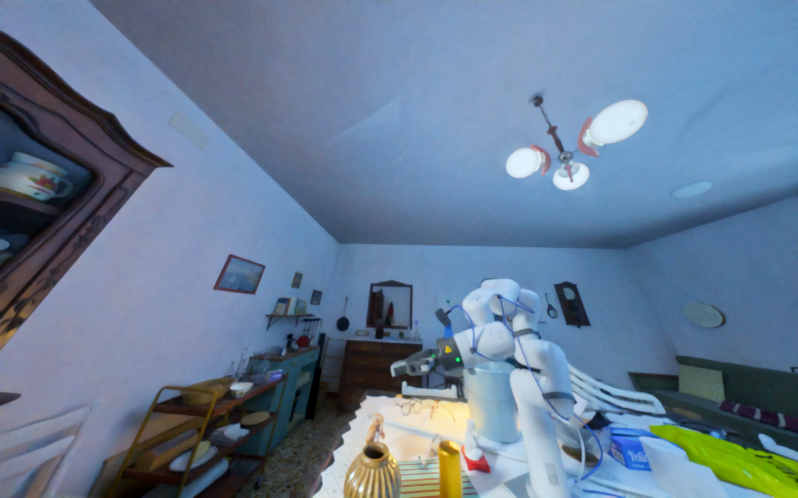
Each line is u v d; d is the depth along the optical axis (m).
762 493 0.573
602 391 2.420
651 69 1.030
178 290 1.245
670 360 2.728
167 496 0.992
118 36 0.979
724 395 2.223
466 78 1.107
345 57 1.040
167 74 1.157
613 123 0.716
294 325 2.473
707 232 2.506
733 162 1.577
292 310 2.176
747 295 2.199
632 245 3.315
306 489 1.350
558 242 3.338
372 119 1.367
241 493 1.299
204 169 1.388
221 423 1.350
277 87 1.197
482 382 0.827
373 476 0.420
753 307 2.159
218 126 1.477
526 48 0.973
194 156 1.324
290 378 1.883
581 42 0.943
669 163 1.616
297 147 1.634
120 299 0.999
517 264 3.489
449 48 0.986
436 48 0.988
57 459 0.828
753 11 0.827
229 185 1.577
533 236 3.147
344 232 3.349
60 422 0.797
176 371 1.242
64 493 0.846
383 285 3.439
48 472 0.808
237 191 1.649
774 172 1.656
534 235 3.108
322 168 1.863
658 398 2.352
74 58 0.854
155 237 1.131
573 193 2.050
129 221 1.026
